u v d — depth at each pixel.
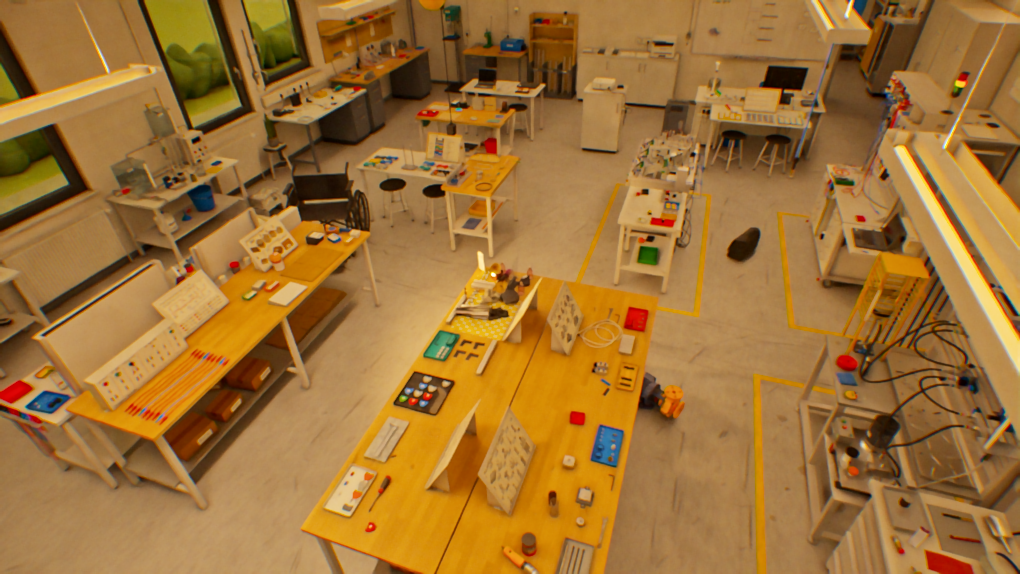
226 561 3.481
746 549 3.466
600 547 2.622
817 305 5.417
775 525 3.590
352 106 8.697
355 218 6.221
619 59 9.872
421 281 5.903
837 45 9.046
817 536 3.433
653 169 6.029
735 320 5.262
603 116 8.211
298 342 4.814
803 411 4.160
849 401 3.396
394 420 3.268
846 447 3.324
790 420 4.280
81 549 3.568
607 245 6.400
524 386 3.480
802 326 5.169
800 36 9.128
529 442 3.064
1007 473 2.694
